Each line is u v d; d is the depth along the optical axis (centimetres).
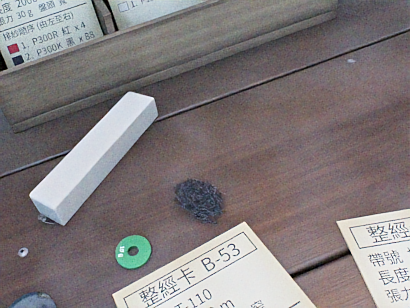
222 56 44.0
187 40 41.4
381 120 33.2
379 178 29.1
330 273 24.8
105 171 34.3
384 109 34.0
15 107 39.8
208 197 29.9
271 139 34.1
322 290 24.2
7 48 40.9
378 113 33.8
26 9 40.6
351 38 42.3
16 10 40.4
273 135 34.4
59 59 38.2
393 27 42.3
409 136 31.4
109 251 29.2
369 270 24.3
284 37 44.9
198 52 42.7
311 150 32.3
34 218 32.8
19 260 30.1
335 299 23.6
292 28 44.7
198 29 41.0
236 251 27.1
